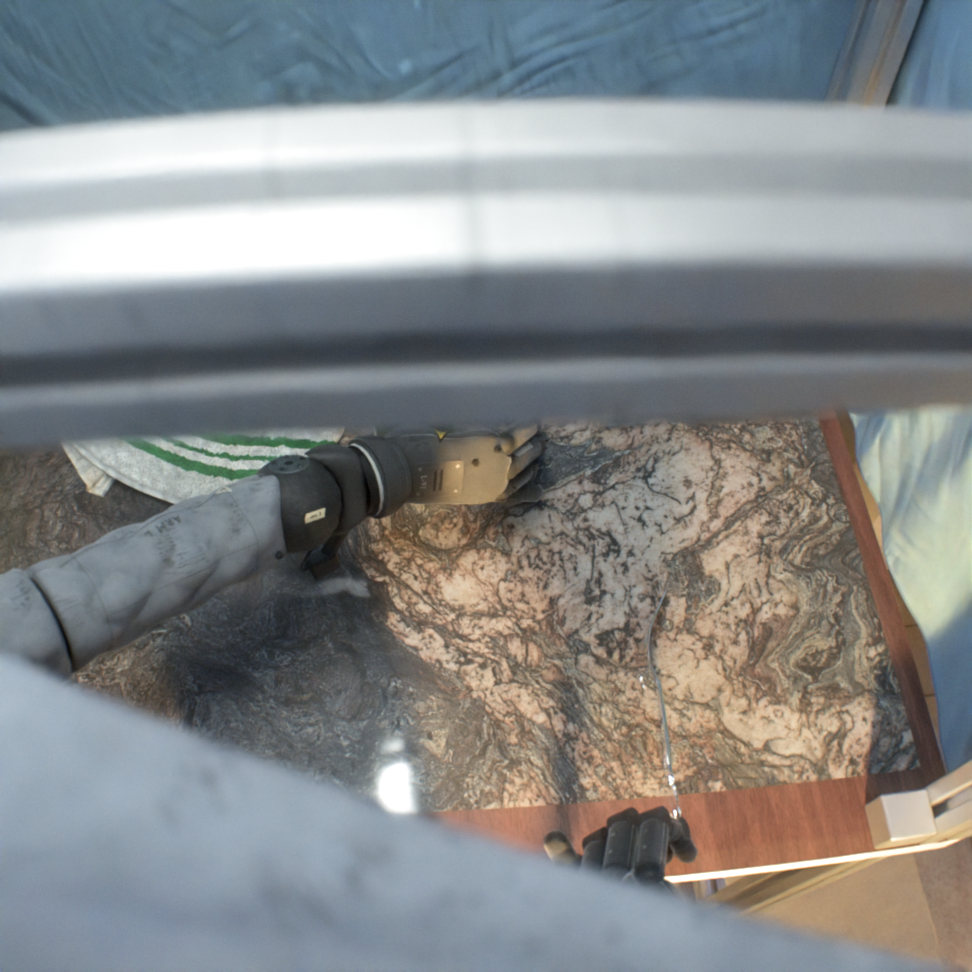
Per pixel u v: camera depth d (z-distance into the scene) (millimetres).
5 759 133
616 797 678
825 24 712
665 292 130
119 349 145
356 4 685
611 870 520
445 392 147
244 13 683
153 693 718
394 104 764
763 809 672
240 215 128
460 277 125
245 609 762
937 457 708
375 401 147
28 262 123
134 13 667
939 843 659
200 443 801
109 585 525
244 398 145
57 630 490
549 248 124
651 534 808
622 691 726
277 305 127
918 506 734
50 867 119
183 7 669
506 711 716
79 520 809
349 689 724
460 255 123
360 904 119
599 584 780
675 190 145
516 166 139
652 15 710
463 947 113
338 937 112
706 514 820
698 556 796
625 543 802
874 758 692
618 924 120
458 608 766
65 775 132
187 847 125
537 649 746
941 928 1411
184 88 732
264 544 602
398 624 757
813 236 127
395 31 703
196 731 702
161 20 676
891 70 700
